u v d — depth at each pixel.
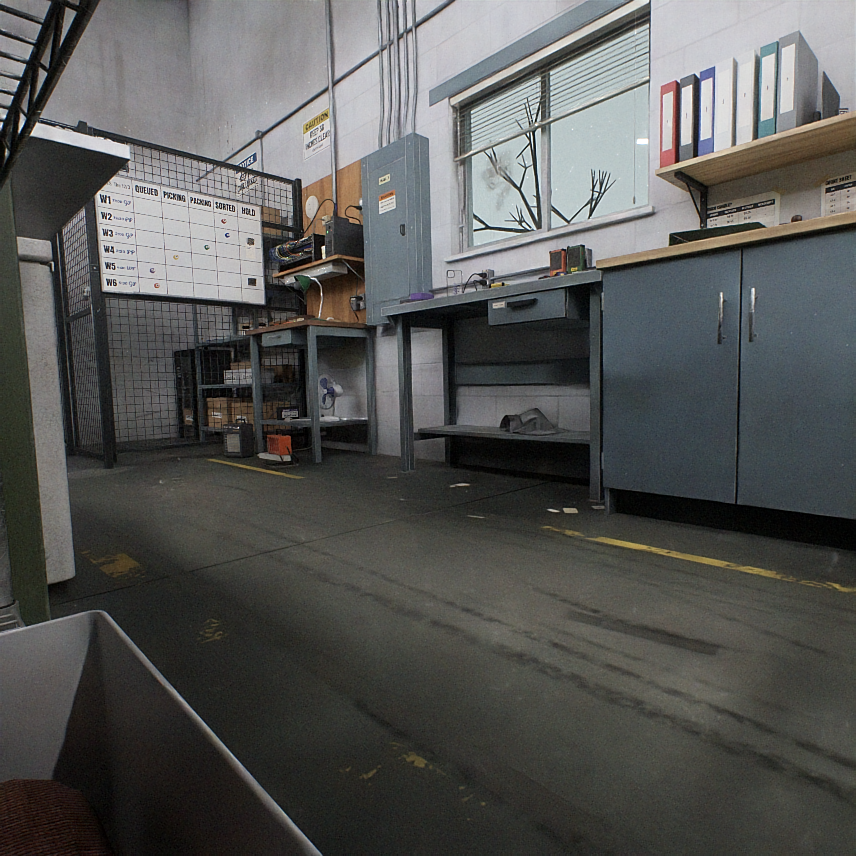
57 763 0.283
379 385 3.853
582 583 1.346
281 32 4.389
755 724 0.787
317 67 4.081
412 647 1.042
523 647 1.031
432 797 0.665
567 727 0.792
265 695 0.893
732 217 2.181
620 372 1.911
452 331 3.281
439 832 0.613
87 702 0.291
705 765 0.707
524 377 2.934
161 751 0.224
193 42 5.547
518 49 2.823
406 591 1.323
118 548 1.741
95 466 3.634
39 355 1.277
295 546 1.715
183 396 5.412
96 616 0.290
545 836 0.604
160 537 1.858
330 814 0.642
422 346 3.512
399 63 3.459
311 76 4.144
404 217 3.345
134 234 3.525
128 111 5.261
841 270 1.449
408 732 0.788
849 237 1.432
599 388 2.179
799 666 0.940
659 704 0.841
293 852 0.142
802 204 2.016
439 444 3.471
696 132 2.014
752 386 1.621
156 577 1.465
